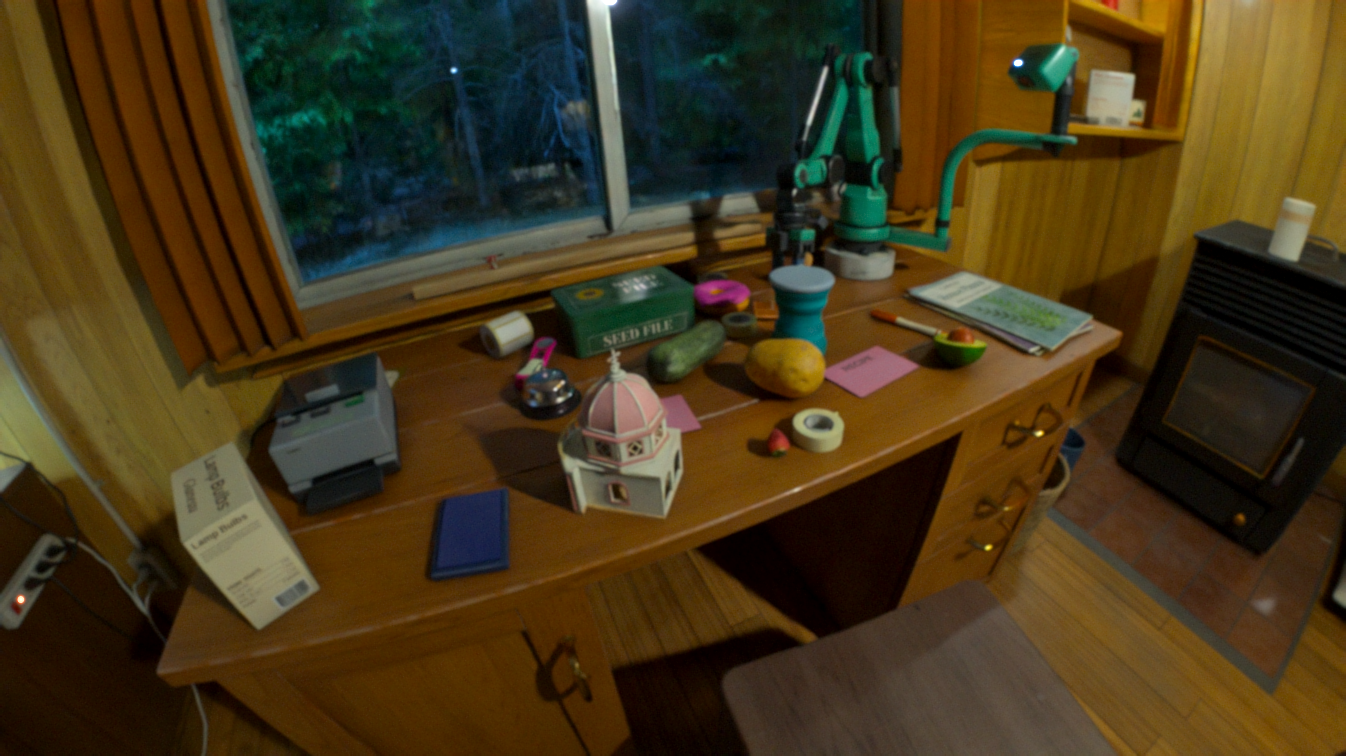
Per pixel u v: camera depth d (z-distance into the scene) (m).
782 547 1.243
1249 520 0.864
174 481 0.363
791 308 0.647
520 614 0.450
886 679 0.528
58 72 0.475
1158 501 1.119
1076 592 0.968
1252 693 0.603
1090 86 1.113
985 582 0.978
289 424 0.499
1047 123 0.955
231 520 0.326
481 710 0.523
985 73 1.062
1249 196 1.077
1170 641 0.780
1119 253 1.623
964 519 0.756
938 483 0.659
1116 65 1.249
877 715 0.491
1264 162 0.996
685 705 0.926
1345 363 0.614
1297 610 0.689
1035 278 1.565
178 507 0.331
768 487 0.476
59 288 0.606
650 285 0.786
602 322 0.731
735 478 0.493
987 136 0.704
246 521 0.336
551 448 0.566
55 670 0.567
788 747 0.477
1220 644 0.719
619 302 0.736
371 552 0.440
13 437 0.650
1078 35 1.130
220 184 0.601
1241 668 0.655
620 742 0.671
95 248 0.613
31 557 0.593
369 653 0.409
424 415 0.652
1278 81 0.868
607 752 0.677
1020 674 0.489
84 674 0.629
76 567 0.711
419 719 0.495
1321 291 0.645
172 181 0.580
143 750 0.686
